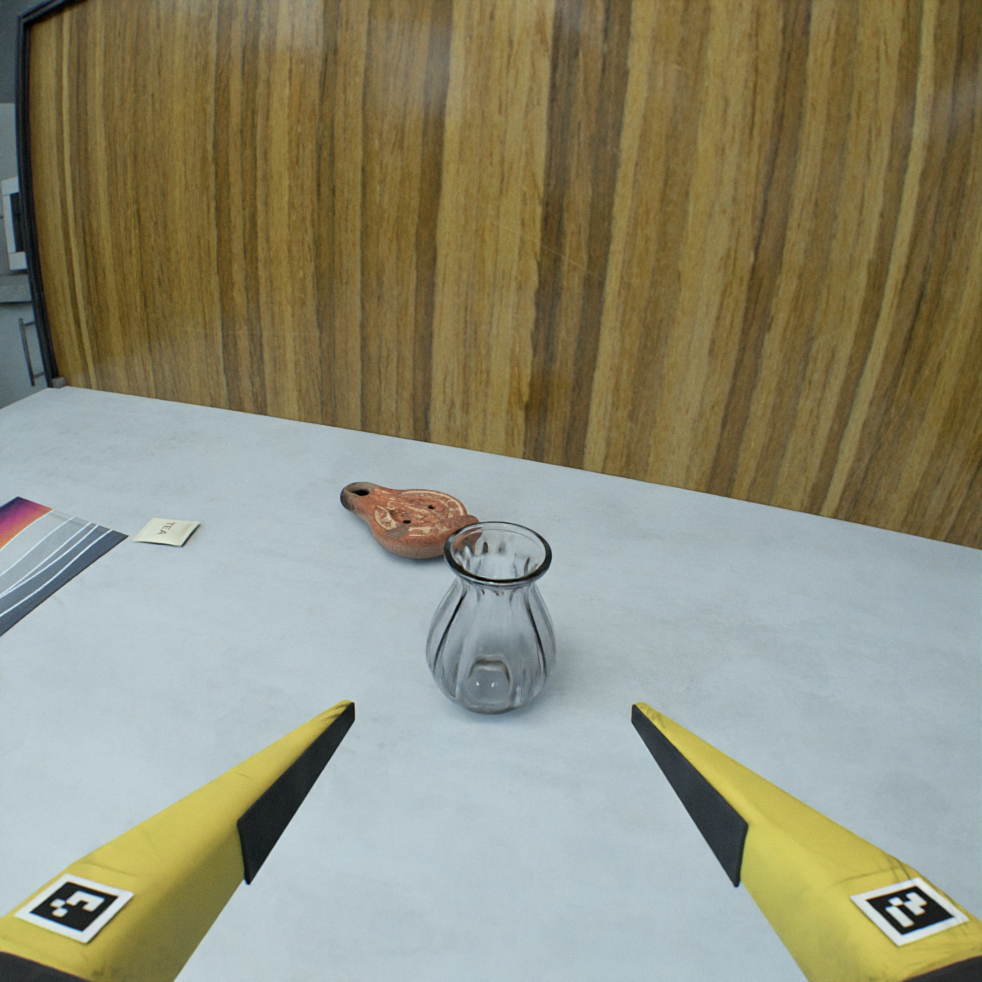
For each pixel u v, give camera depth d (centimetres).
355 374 69.5
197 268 68.3
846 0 36.7
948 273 45.8
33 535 46.9
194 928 6.9
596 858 27.1
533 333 61.5
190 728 31.8
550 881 25.8
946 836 26.4
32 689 31.6
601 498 61.6
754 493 62.8
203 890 7.4
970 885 23.1
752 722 35.6
